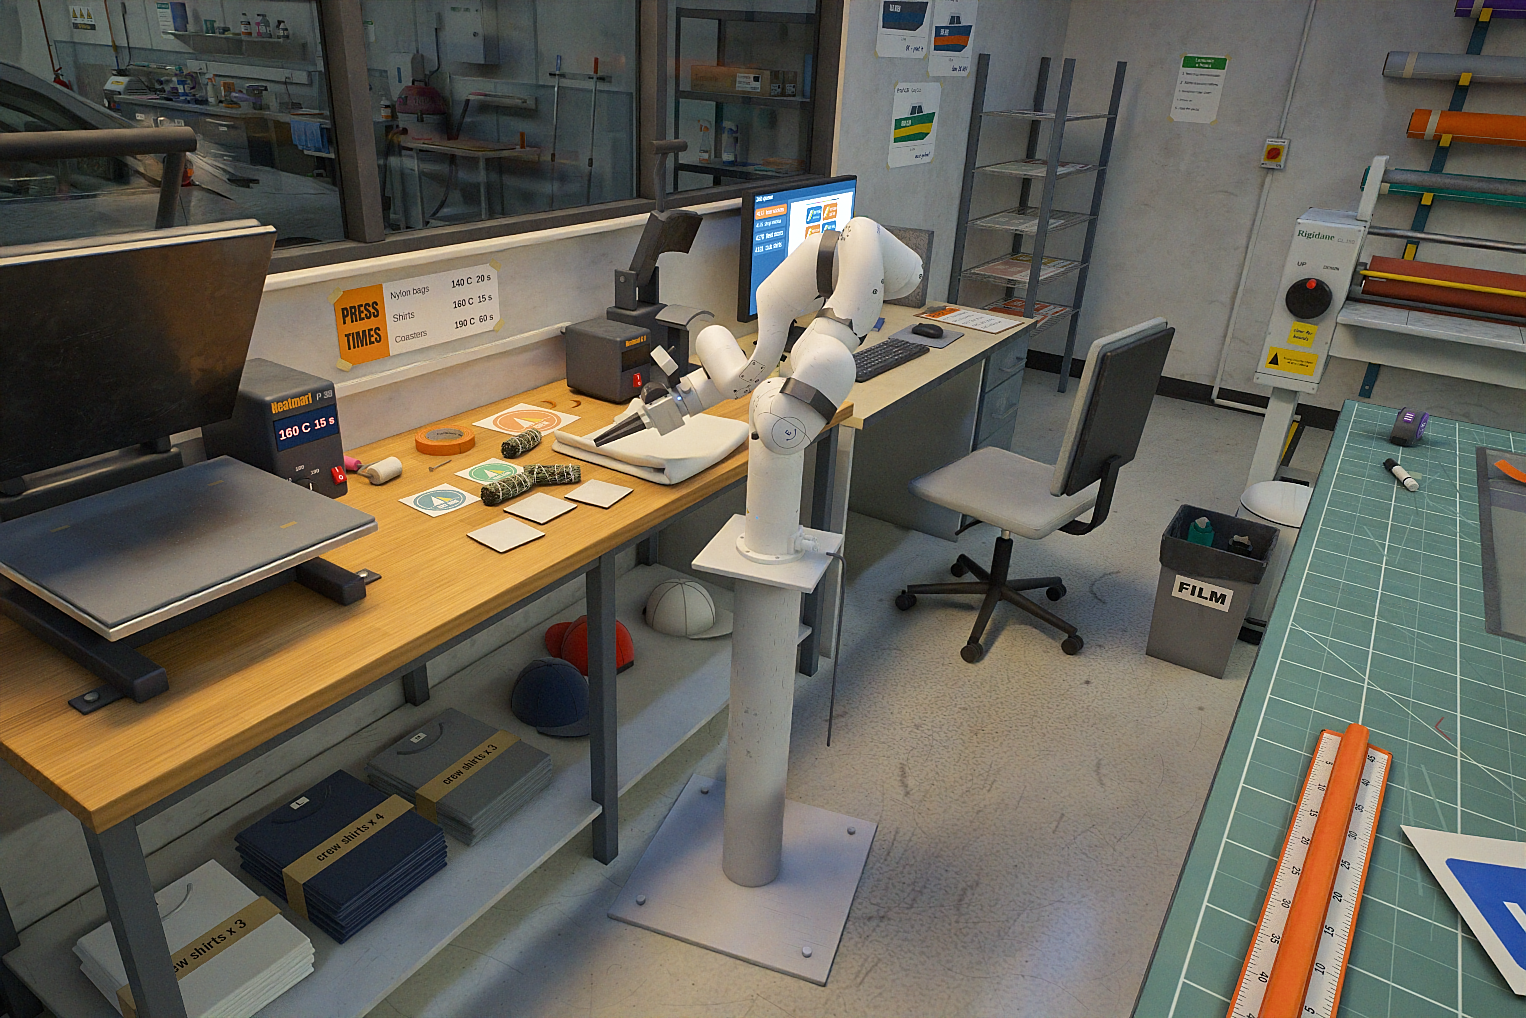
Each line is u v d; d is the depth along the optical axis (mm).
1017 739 2575
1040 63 4804
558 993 1827
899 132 3736
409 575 1586
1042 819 2310
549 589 1711
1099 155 5099
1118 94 4654
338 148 1928
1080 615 3167
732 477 2064
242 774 2029
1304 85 4535
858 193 3596
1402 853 990
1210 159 4835
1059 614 3166
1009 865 2173
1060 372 5572
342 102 1879
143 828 1875
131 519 1421
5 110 10991
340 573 1511
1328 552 1604
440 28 7207
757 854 2025
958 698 2726
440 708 2312
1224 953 867
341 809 1880
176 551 1344
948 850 2205
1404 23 4273
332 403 1669
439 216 7299
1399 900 933
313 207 4348
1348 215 3426
